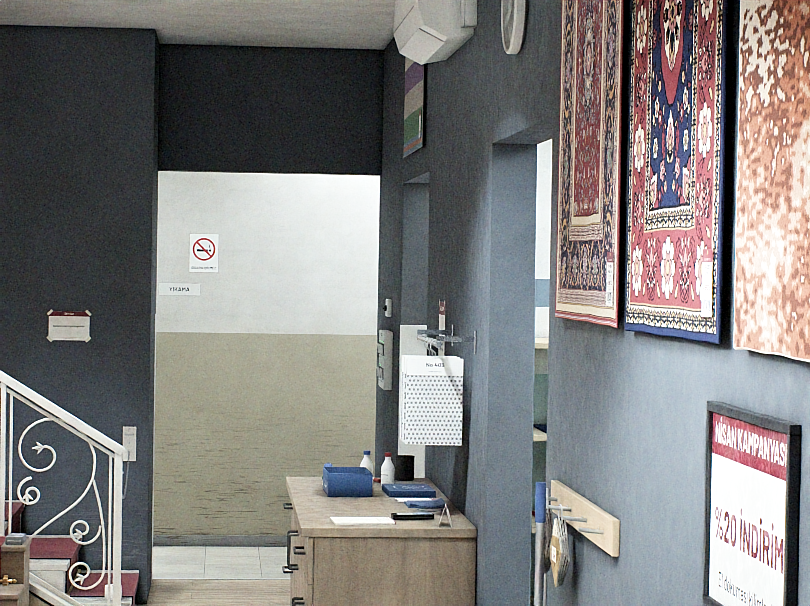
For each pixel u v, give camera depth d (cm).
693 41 364.3
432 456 823.2
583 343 483.3
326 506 730.3
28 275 1026.2
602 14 455.6
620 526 435.1
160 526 1248.6
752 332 319.4
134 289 1031.2
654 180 394.9
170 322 1246.8
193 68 1101.3
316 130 1108.0
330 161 1109.0
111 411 1031.2
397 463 822.6
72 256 1028.0
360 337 1257.7
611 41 444.3
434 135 835.3
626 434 430.3
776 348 305.7
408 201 977.9
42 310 1027.1
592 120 465.8
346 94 1109.1
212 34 1050.5
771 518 312.1
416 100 897.1
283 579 1123.9
